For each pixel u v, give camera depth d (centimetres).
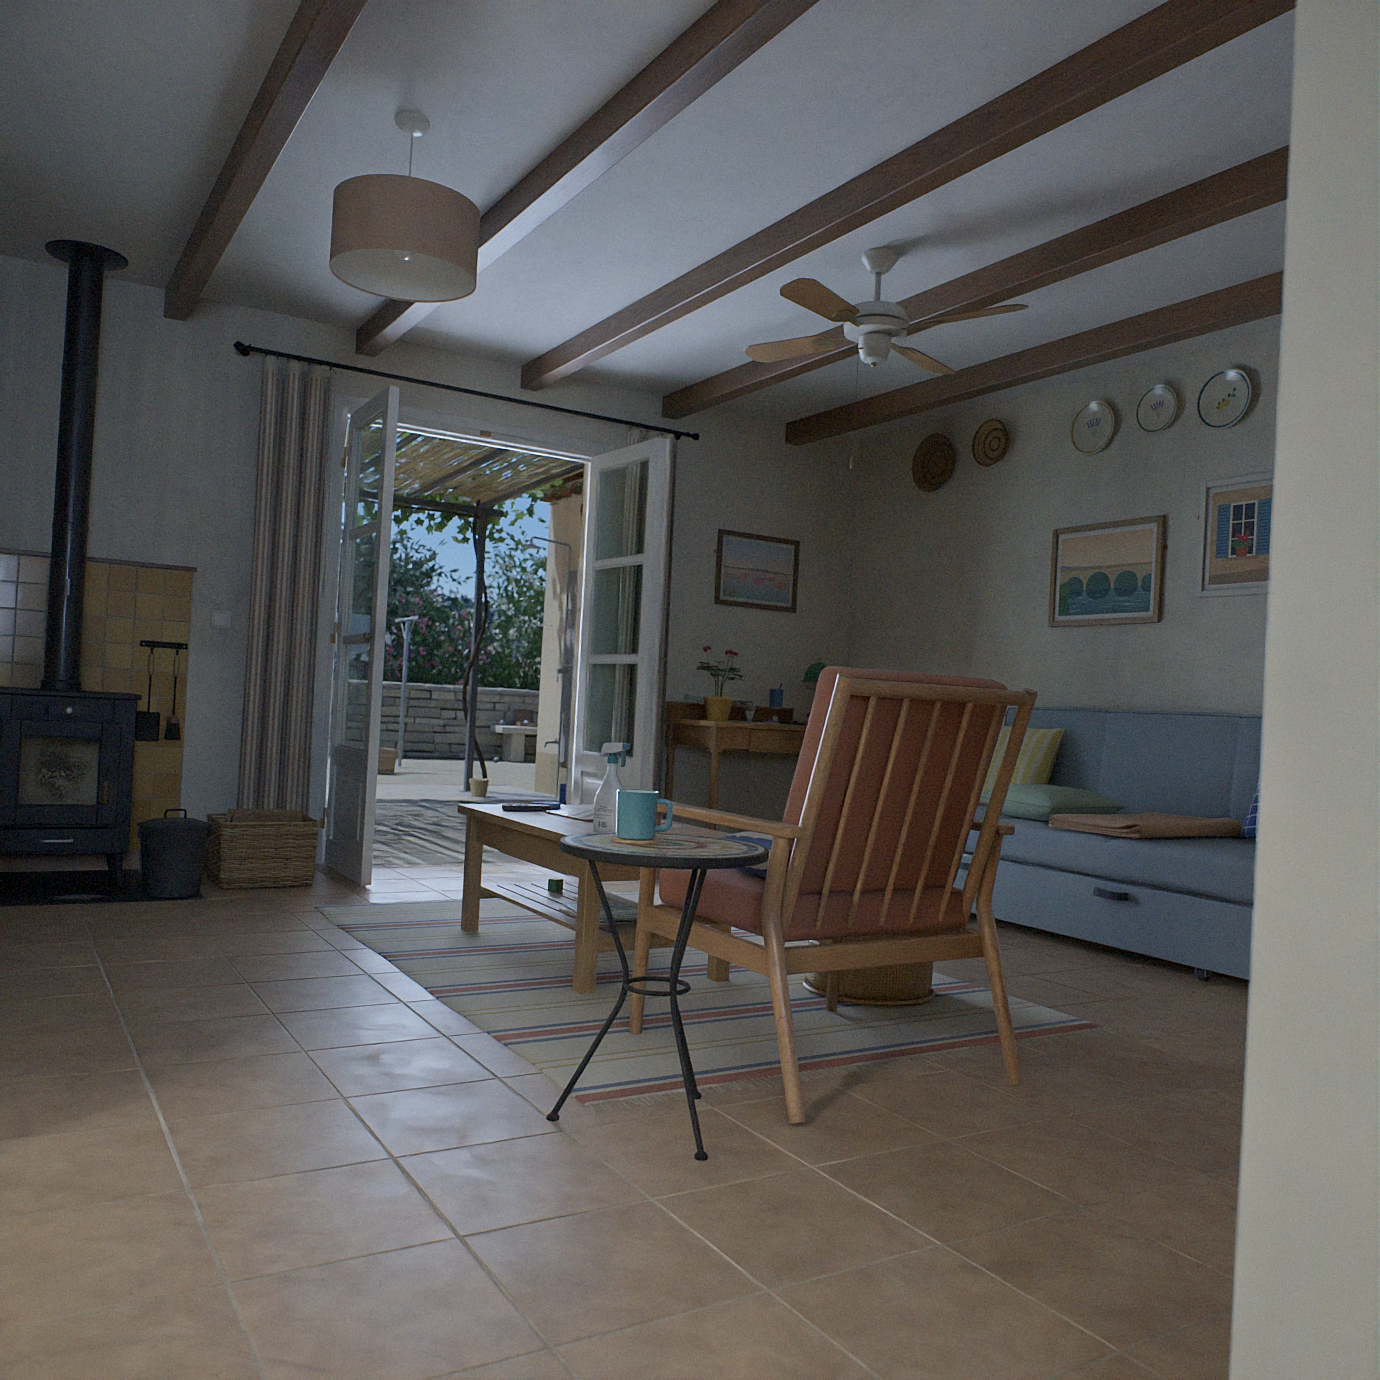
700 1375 141.5
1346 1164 95.5
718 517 646.3
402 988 319.9
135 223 426.3
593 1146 213.1
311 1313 150.7
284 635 507.0
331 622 536.5
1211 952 380.6
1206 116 312.9
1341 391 99.3
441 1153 206.0
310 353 529.2
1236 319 431.3
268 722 504.9
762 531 662.0
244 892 454.4
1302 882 100.0
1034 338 499.9
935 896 266.7
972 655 608.7
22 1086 227.7
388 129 345.0
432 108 331.3
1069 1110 247.5
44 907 403.7
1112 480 538.0
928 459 643.3
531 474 890.2
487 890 398.5
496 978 335.5
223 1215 177.2
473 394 556.9
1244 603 478.1
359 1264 164.4
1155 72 273.7
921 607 643.9
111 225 429.4
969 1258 176.4
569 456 603.4
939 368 454.7
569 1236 176.6
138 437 492.7
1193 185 350.9
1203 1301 166.7
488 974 339.8
